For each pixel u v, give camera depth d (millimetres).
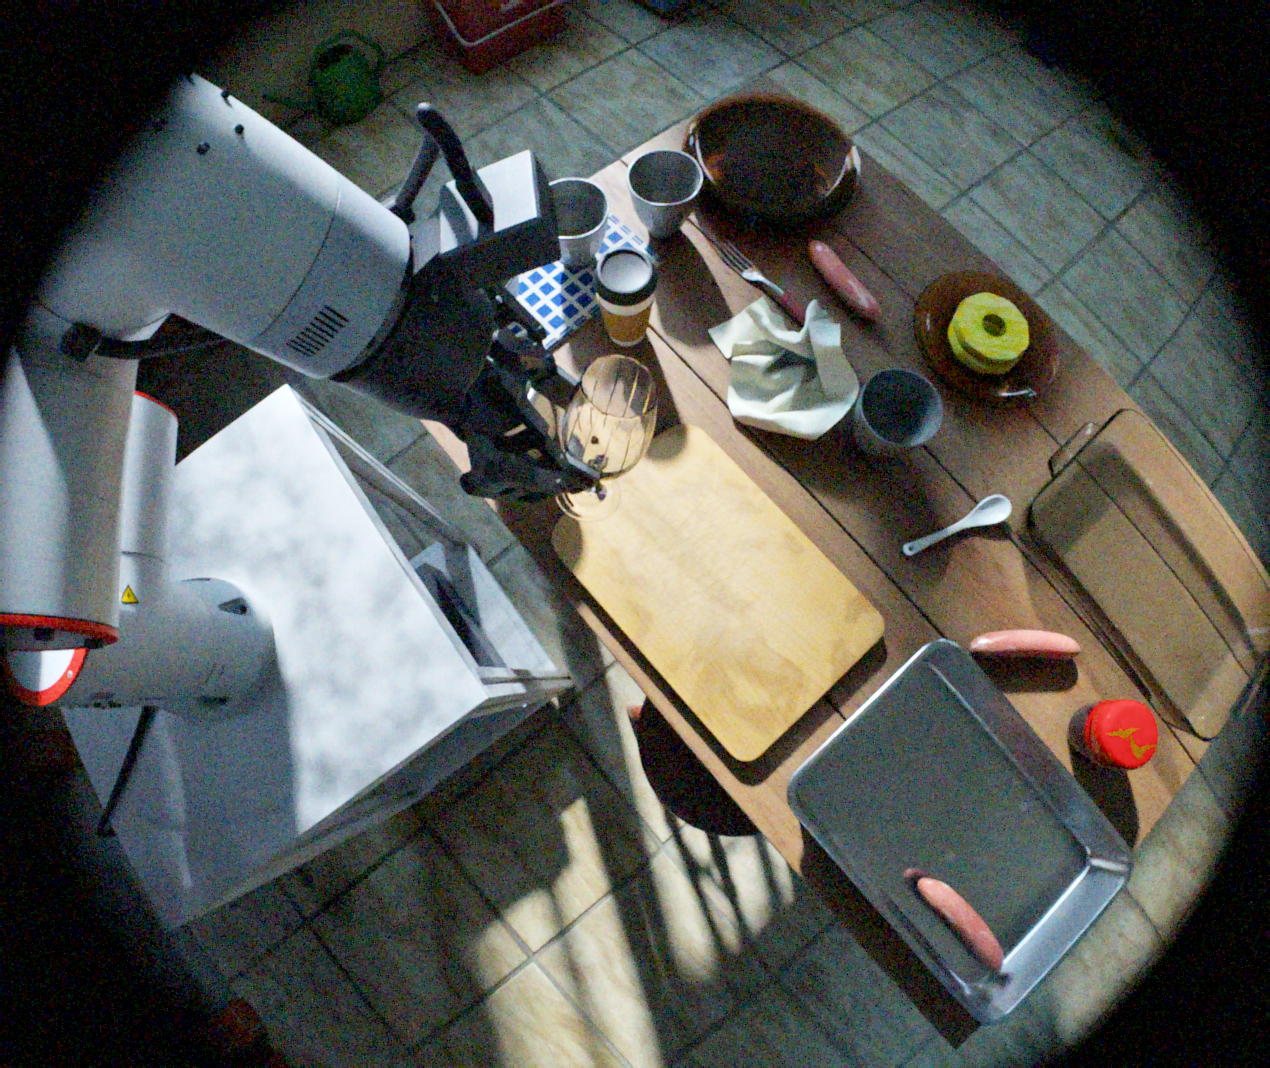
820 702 579
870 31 1797
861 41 1778
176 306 181
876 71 1743
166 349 212
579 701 1316
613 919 1216
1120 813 551
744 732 557
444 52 1758
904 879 540
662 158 637
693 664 571
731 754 553
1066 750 566
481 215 202
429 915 1216
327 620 570
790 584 587
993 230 1599
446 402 266
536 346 334
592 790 1275
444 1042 1153
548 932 1210
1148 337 1528
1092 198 1639
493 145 1661
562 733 1302
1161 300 1559
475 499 1419
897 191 716
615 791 1278
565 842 1251
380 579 579
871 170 723
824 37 1778
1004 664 586
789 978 1186
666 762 853
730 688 566
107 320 180
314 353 215
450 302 240
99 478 195
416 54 1764
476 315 256
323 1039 1147
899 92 1722
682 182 658
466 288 223
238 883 543
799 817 509
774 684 566
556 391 377
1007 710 528
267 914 1208
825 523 619
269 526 591
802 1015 1167
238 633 521
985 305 639
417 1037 1155
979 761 563
